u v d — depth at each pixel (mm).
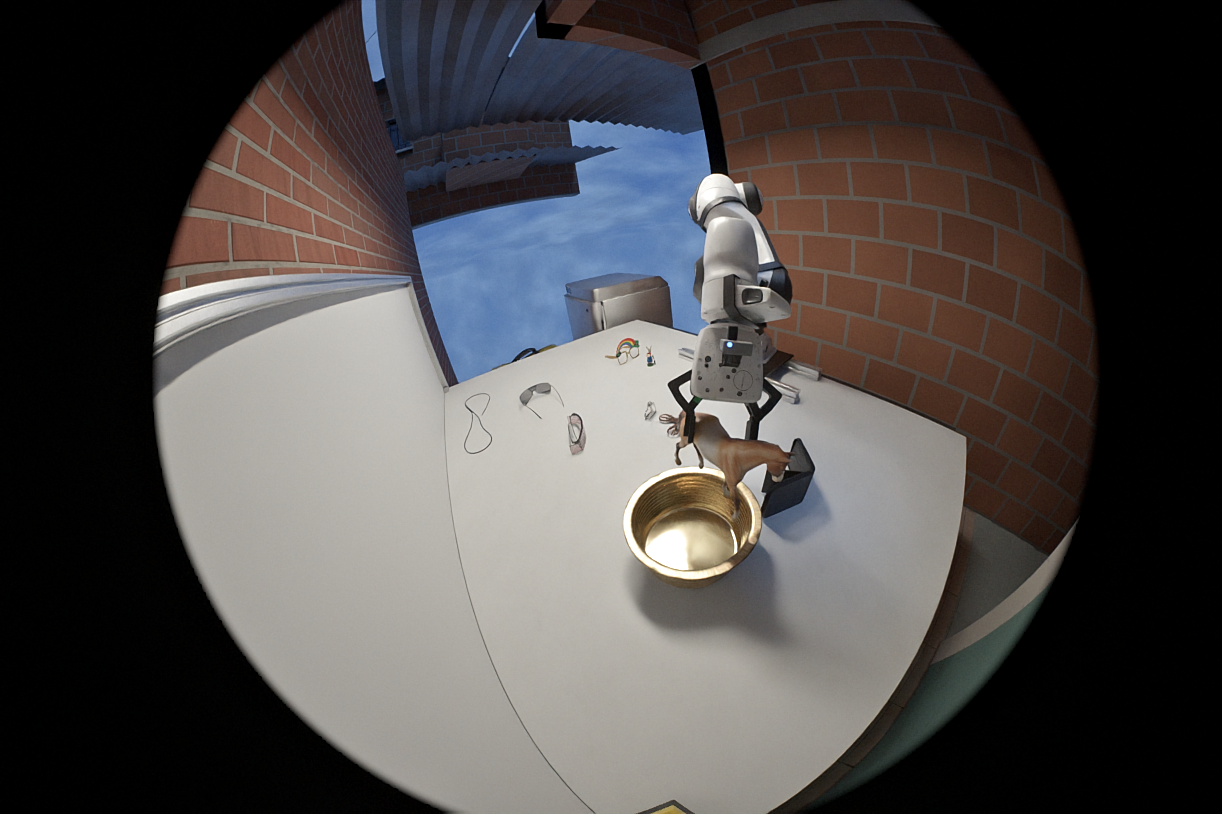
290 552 85
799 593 346
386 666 100
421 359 1015
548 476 726
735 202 514
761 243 484
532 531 567
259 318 118
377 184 892
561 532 561
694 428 374
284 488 115
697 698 226
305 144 183
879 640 196
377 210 904
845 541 402
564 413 1000
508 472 752
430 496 529
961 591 362
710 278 381
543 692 248
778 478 313
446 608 300
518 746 125
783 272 428
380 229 953
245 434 80
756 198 605
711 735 159
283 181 156
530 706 220
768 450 309
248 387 95
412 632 182
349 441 282
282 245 208
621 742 166
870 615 248
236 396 75
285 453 134
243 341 91
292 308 189
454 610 319
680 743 155
